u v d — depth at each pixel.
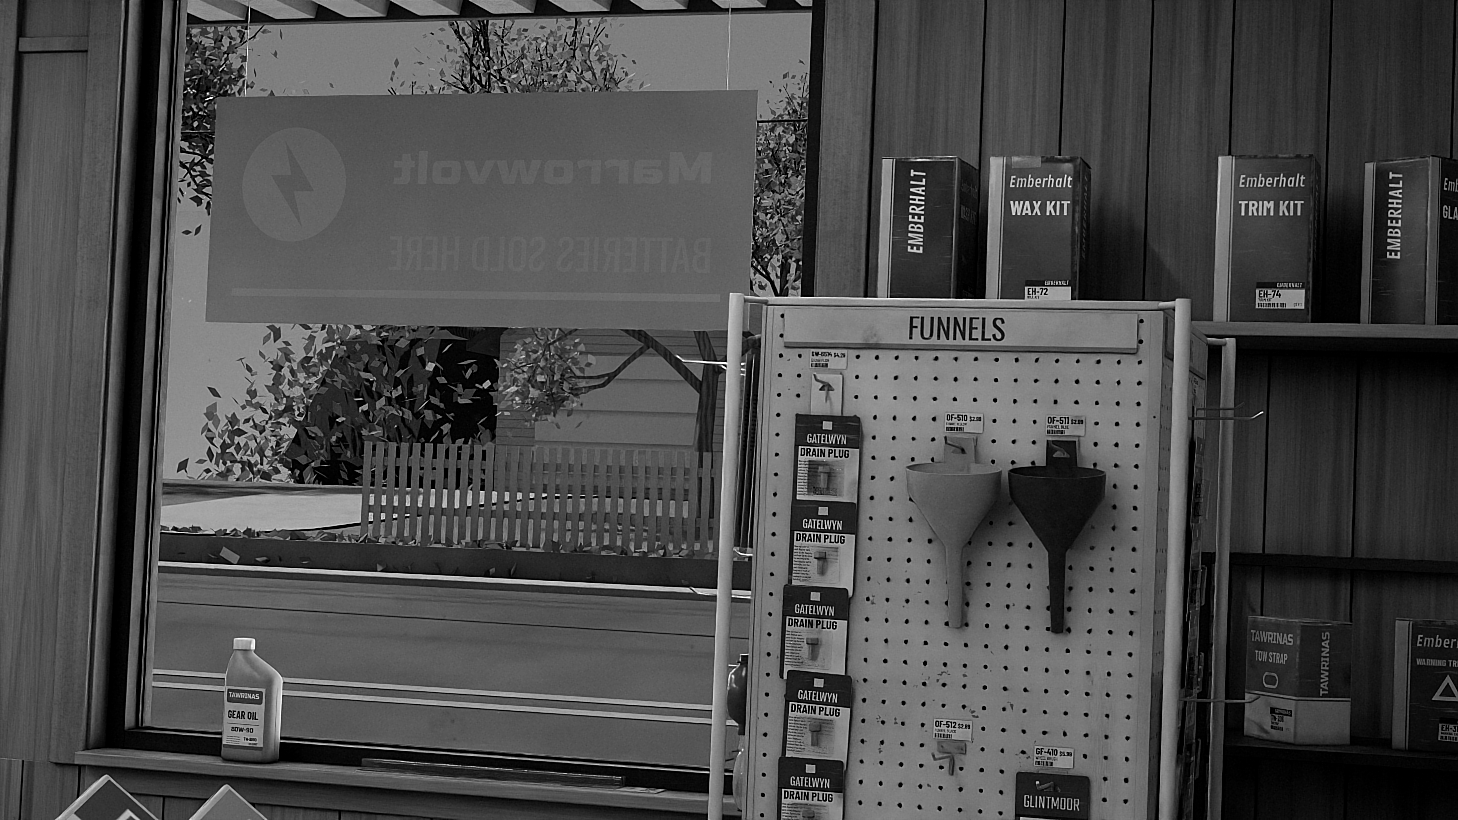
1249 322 3.778
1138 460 2.956
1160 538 2.993
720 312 4.392
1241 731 3.933
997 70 4.195
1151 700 2.942
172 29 4.787
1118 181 4.122
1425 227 3.757
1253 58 4.067
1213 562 3.684
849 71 4.258
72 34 4.744
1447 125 3.969
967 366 3.025
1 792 4.692
